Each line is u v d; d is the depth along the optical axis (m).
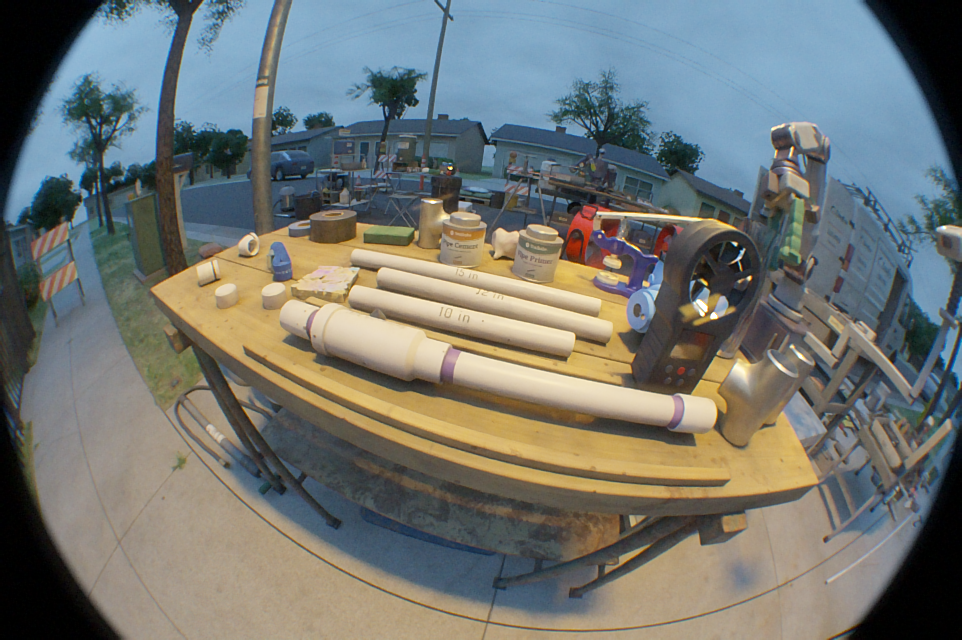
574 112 8.779
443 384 0.234
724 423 0.198
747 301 0.178
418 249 0.525
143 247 1.389
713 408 0.179
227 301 0.266
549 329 0.284
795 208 0.201
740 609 0.273
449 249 0.454
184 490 0.463
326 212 0.541
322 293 0.313
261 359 0.205
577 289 0.457
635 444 0.193
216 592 0.244
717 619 0.285
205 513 0.446
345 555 0.542
